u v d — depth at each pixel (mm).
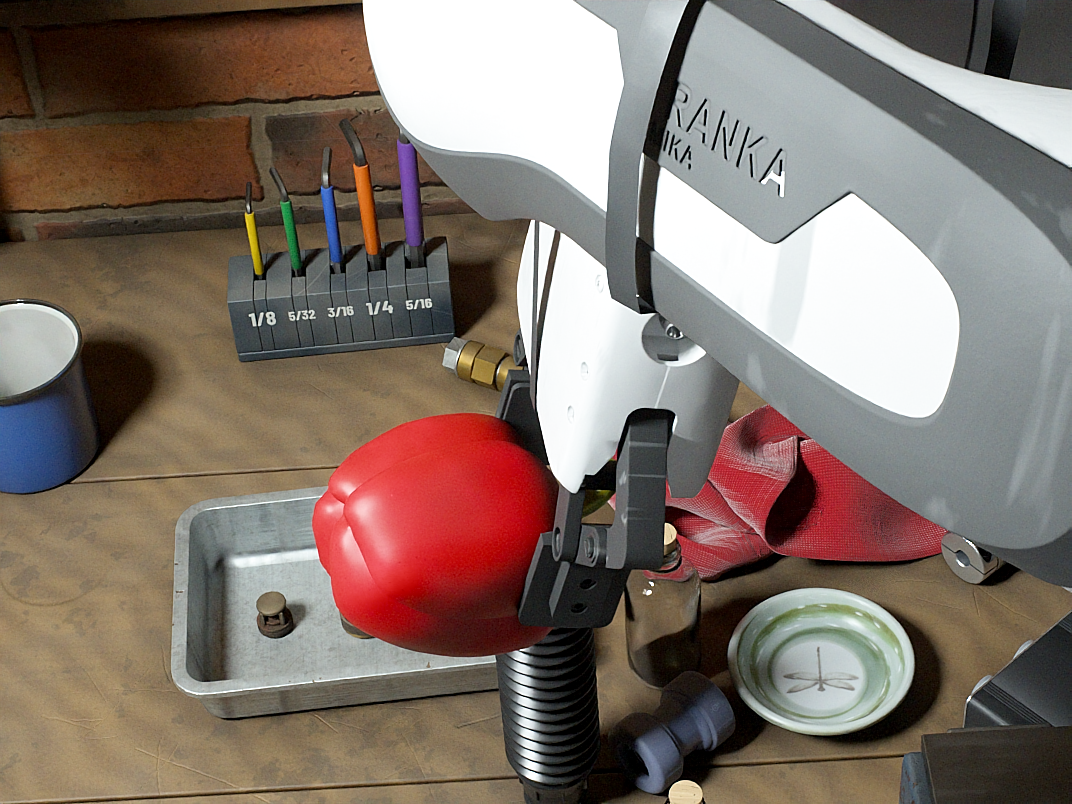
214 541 1234
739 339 376
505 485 720
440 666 1129
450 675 1146
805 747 1126
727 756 1125
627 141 388
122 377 1367
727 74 370
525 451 737
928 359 332
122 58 1383
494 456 727
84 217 1467
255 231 1331
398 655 1185
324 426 1323
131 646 1205
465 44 437
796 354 362
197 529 1223
